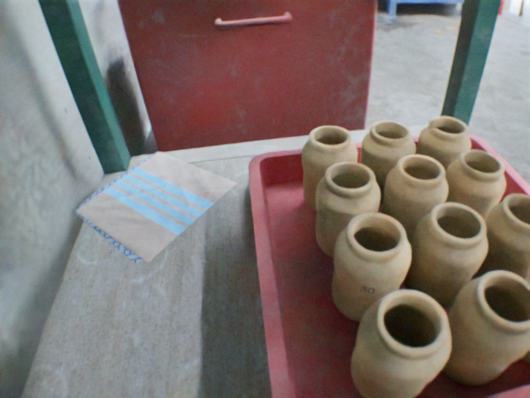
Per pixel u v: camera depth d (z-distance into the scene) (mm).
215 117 684
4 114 371
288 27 585
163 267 392
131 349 314
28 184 411
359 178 359
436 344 199
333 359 295
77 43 412
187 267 391
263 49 606
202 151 577
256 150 568
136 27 553
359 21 588
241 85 647
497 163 340
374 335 219
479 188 329
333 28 593
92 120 486
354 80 663
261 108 683
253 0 549
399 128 408
